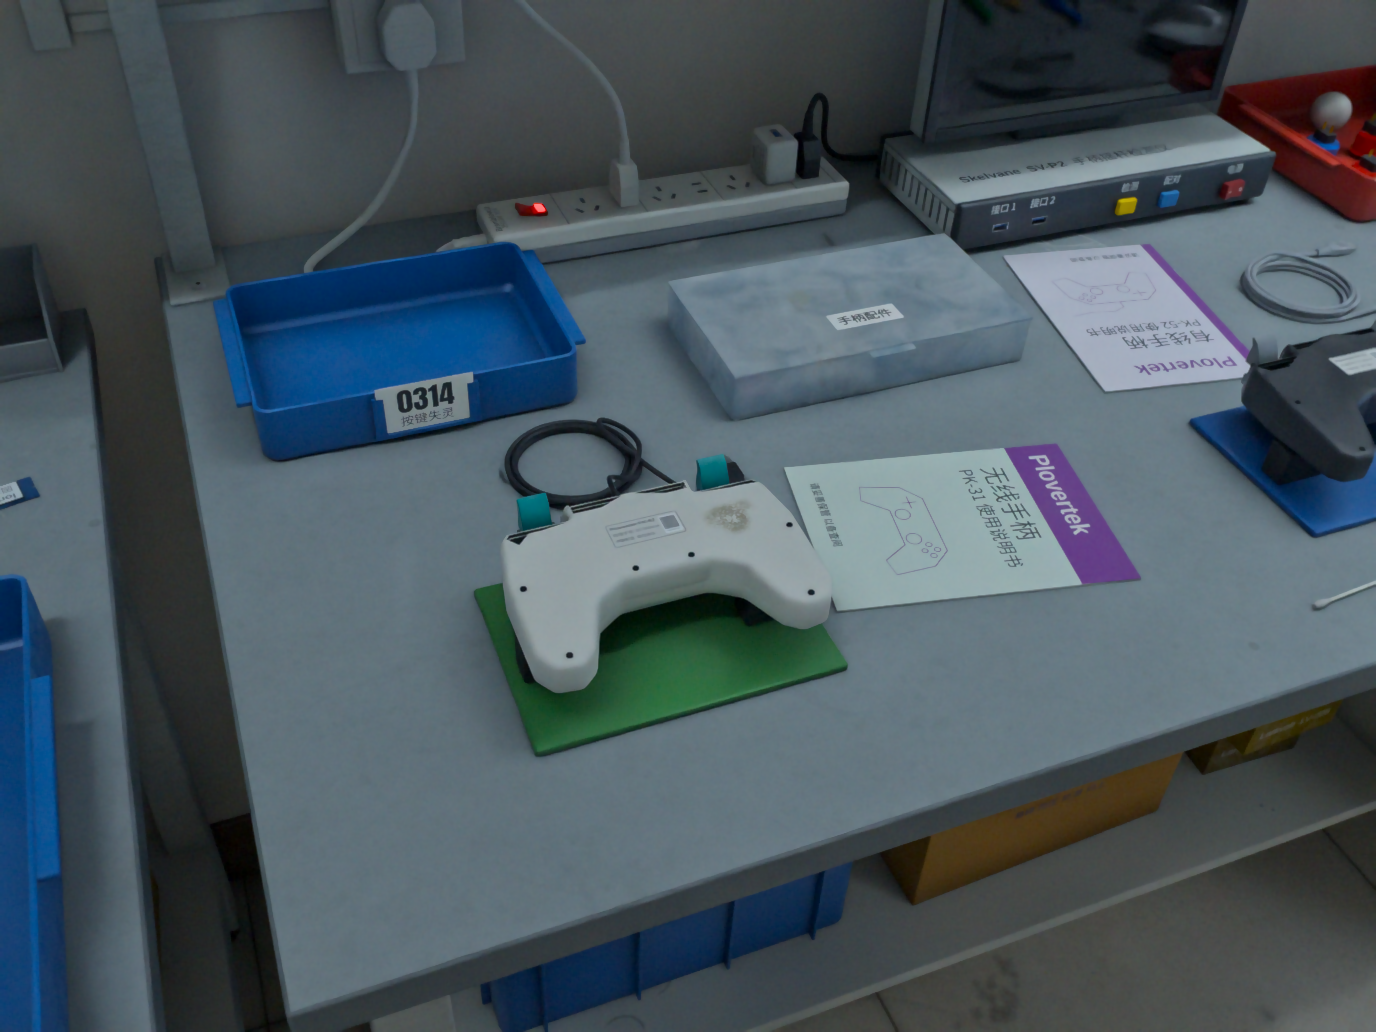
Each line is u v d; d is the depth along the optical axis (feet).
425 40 2.967
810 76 3.615
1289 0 4.078
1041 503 2.611
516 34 3.232
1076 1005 4.568
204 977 3.899
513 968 1.892
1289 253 3.334
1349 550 2.550
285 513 2.513
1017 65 3.335
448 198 3.441
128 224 3.170
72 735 2.219
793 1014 3.887
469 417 2.718
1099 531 2.554
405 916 1.878
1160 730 2.192
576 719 2.140
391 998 1.822
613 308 3.098
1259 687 2.272
